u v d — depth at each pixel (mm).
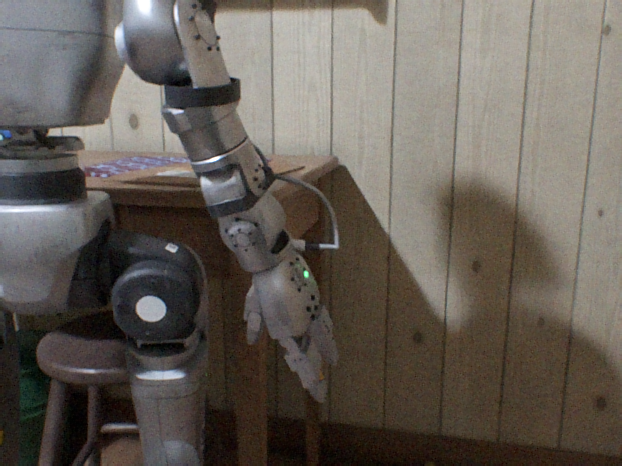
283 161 1112
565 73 1130
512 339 1266
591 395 1257
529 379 1278
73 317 1487
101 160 1112
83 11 495
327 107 1238
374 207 1264
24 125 517
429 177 1226
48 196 550
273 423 1424
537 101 1151
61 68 503
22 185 539
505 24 1132
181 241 792
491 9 1131
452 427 1340
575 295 1219
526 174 1185
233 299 790
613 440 1269
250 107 1273
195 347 652
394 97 1207
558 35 1118
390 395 1354
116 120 1344
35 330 1422
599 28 1101
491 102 1168
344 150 1251
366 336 1334
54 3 488
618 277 1192
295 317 564
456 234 1241
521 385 1285
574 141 1153
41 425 1266
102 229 595
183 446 672
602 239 1182
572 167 1165
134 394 645
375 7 1174
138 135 1341
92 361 919
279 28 1223
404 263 1278
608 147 1143
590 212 1176
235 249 547
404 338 1316
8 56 496
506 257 1230
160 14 446
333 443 1402
